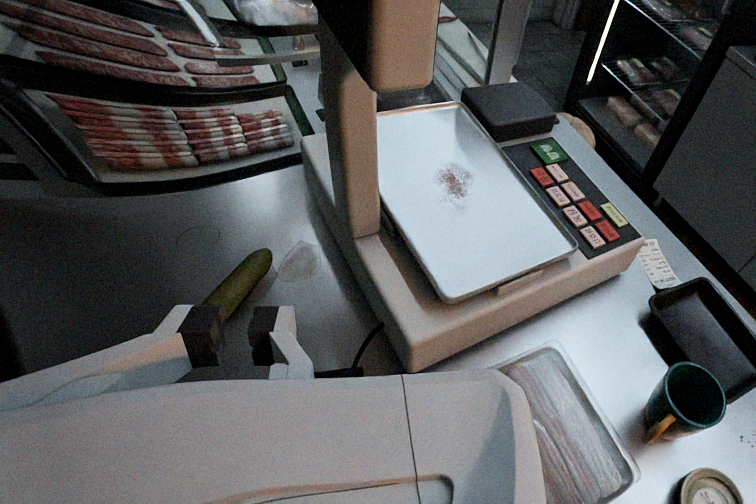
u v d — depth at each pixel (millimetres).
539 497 116
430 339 502
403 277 534
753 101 1684
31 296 499
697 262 855
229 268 566
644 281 782
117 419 109
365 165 468
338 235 596
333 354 546
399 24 275
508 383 151
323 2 324
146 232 563
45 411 111
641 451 590
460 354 597
